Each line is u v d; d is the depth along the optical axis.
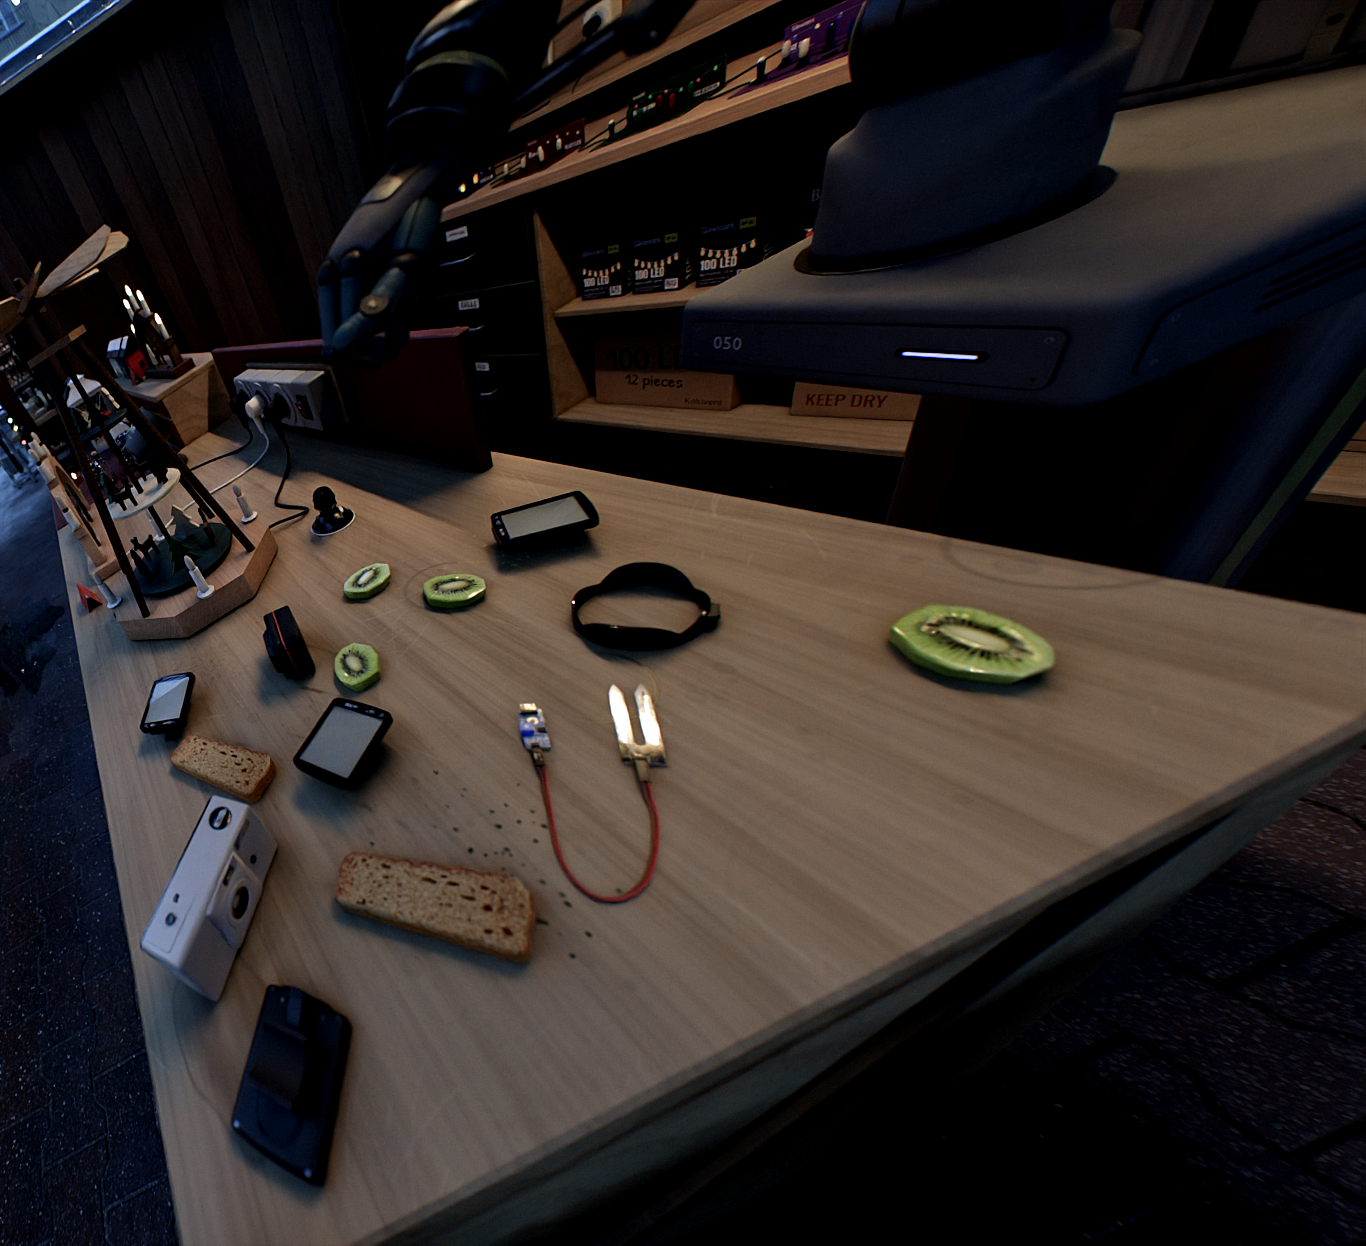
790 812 0.264
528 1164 0.225
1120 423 0.497
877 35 0.377
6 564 4.592
